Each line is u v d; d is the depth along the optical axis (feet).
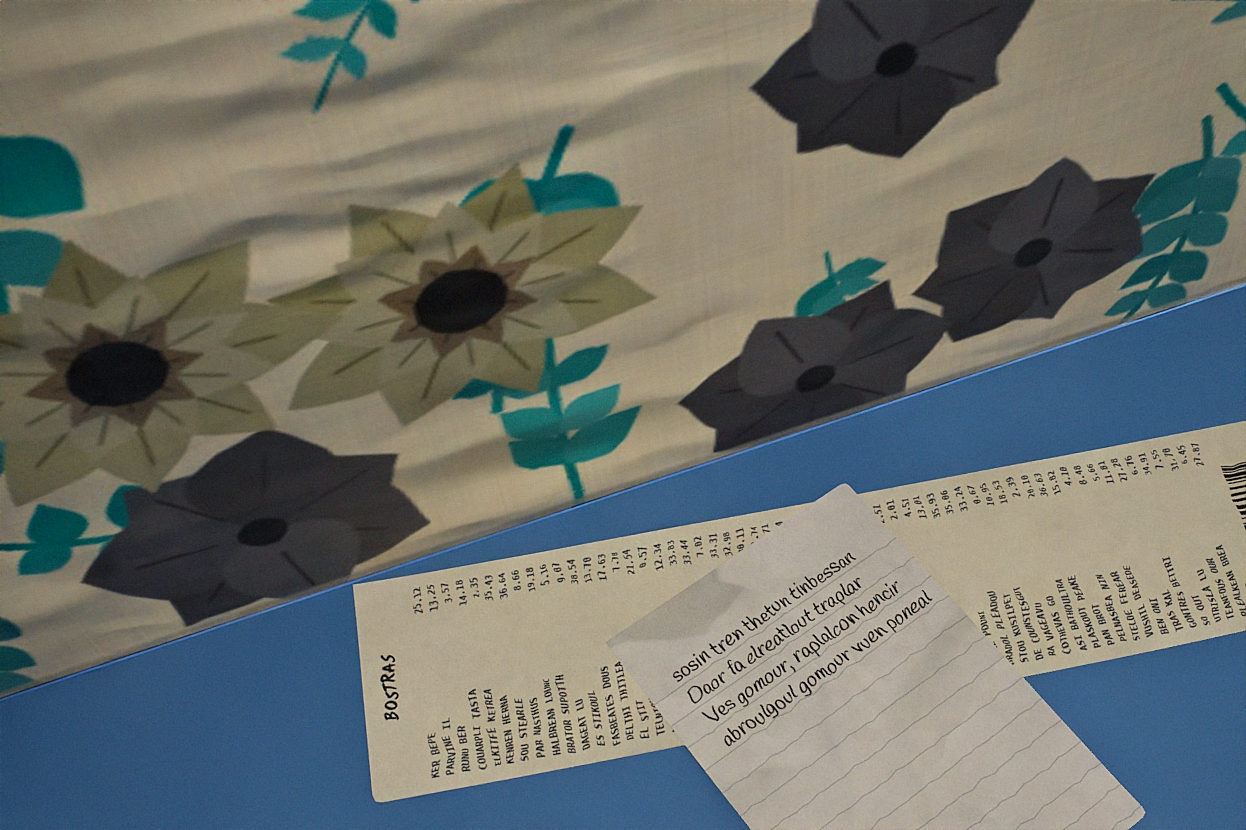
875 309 1.434
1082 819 1.348
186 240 1.060
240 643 1.445
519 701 1.411
